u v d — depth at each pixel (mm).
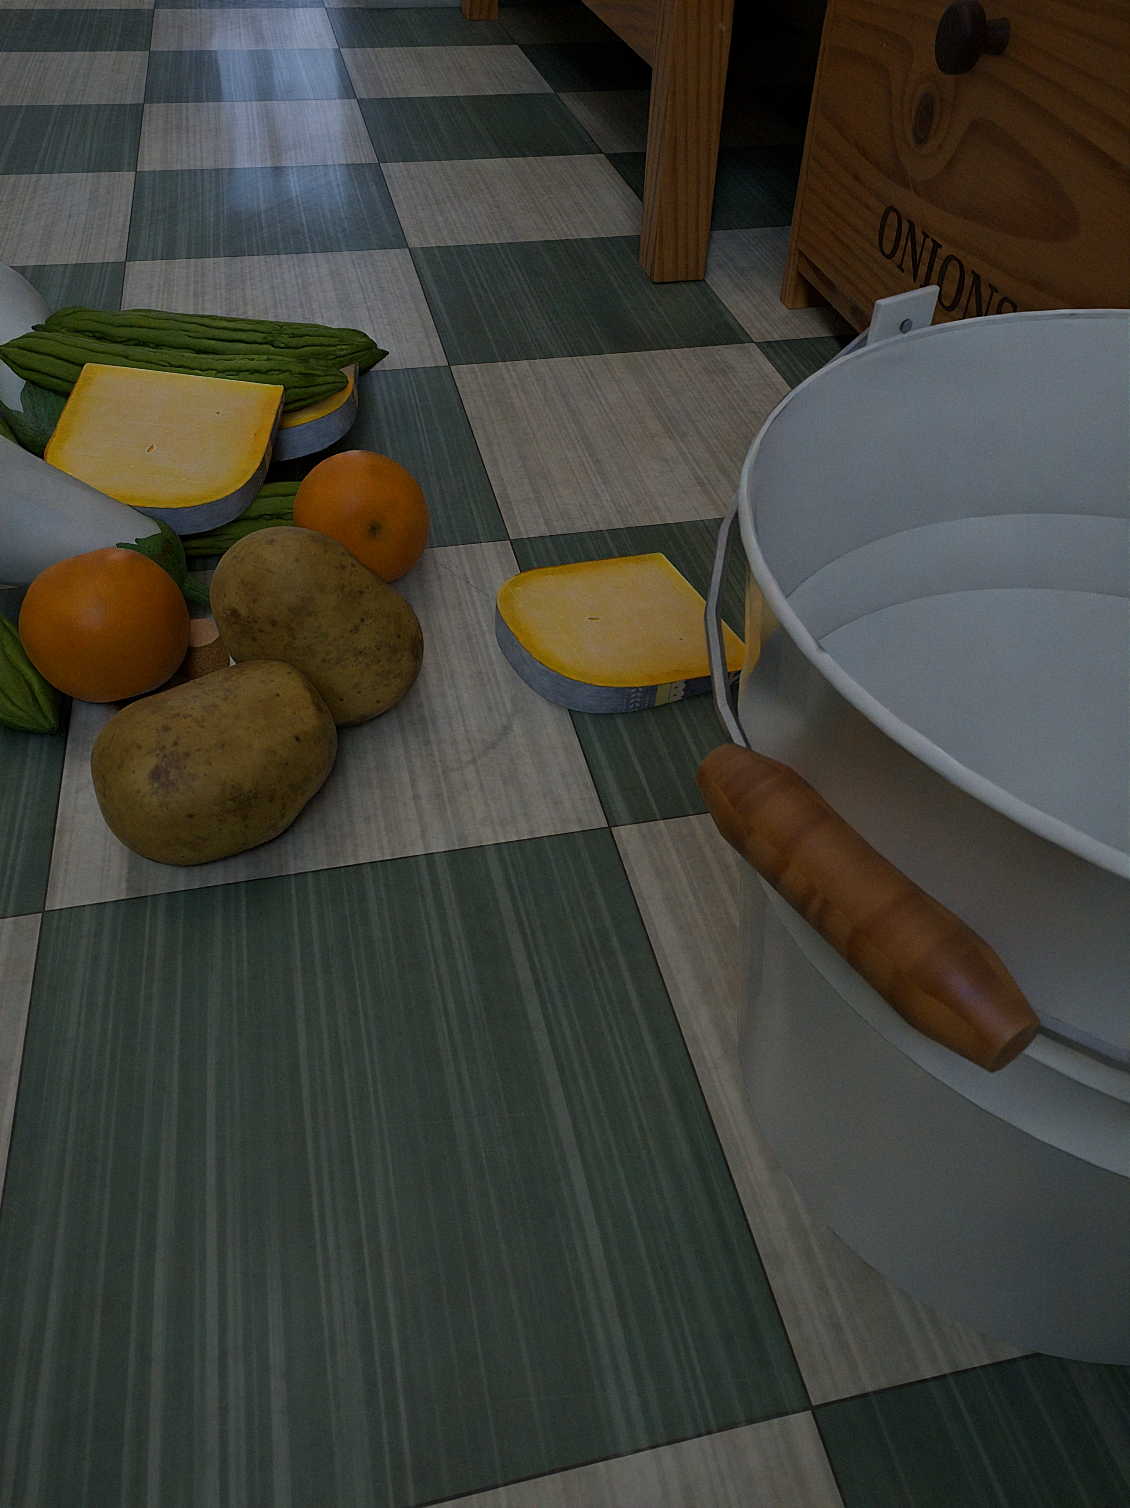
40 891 463
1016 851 208
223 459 615
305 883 469
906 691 429
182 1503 312
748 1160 385
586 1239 365
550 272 955
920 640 417
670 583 617
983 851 215
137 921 453
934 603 410
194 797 433
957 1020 219
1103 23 532
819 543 358
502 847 485
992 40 598
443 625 598
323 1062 409
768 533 317
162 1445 321
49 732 515
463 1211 370
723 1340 344
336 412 686
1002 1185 282
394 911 459
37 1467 317
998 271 630
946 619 415
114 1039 414
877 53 725
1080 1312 314
